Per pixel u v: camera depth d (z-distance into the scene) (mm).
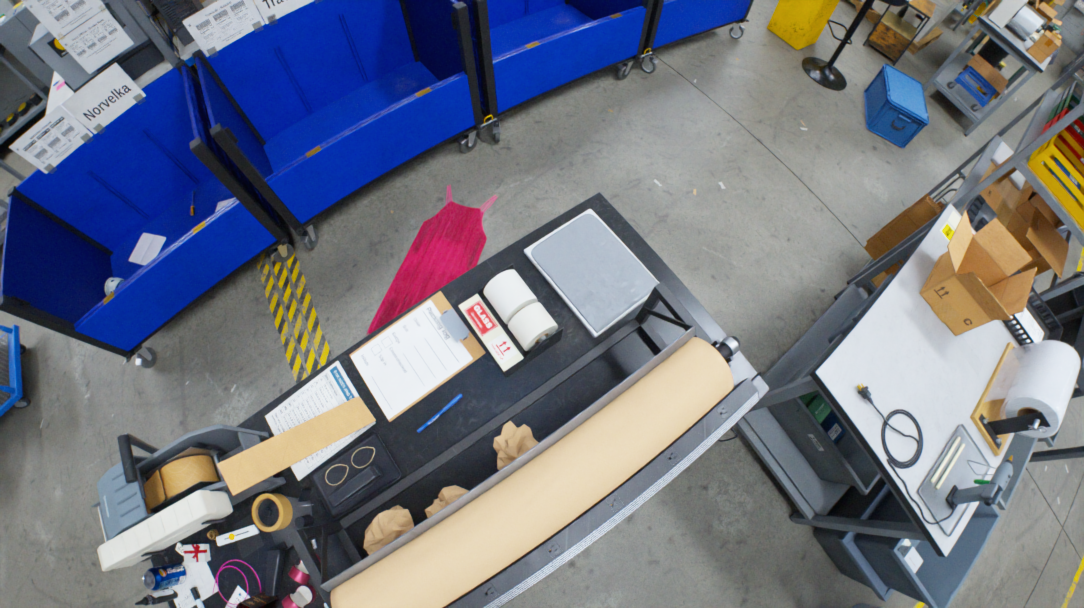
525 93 2264
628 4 2292
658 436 762
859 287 1948
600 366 1108
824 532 1586
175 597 828
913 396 1028
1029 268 1280
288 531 932
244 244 1841
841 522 1343
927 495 915
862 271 2020
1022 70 2637
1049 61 2171
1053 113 1147
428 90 1867
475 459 1019
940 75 2781
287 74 1984
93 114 1379
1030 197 1488
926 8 2547
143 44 1444
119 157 1626
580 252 1207
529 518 698
